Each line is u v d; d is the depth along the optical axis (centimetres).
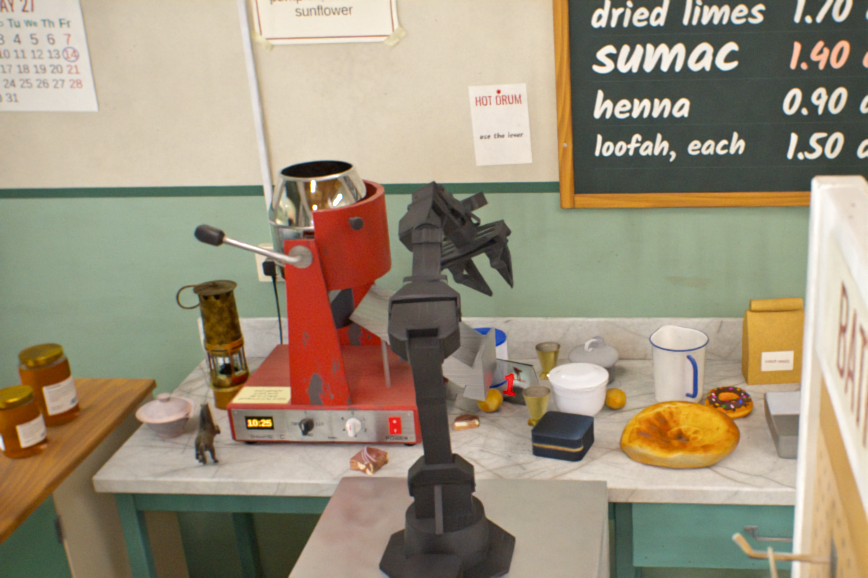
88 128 239.2
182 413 217.8
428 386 154.2
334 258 201.6
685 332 227.6
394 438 210.1
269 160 237.9
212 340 224.6
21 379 214.1
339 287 203.8
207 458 211.3
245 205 242.5
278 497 208.0
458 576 161.0
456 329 149.9
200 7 226.6
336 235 200.1
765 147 224.9
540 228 237.8
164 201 244.0
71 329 258.9
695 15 216.3
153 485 205.6
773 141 224.3
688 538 199.8
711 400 218.0
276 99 232.6
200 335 254.6
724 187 228.9
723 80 220.5
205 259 248.5
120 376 262.5
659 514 198.4
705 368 240.3
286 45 227.9
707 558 201.0
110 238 248.8
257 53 229.2
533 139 230.4
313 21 225.1
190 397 236.9
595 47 220.5
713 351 243.2
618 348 245.1
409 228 170.2
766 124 223.1
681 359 218.4
